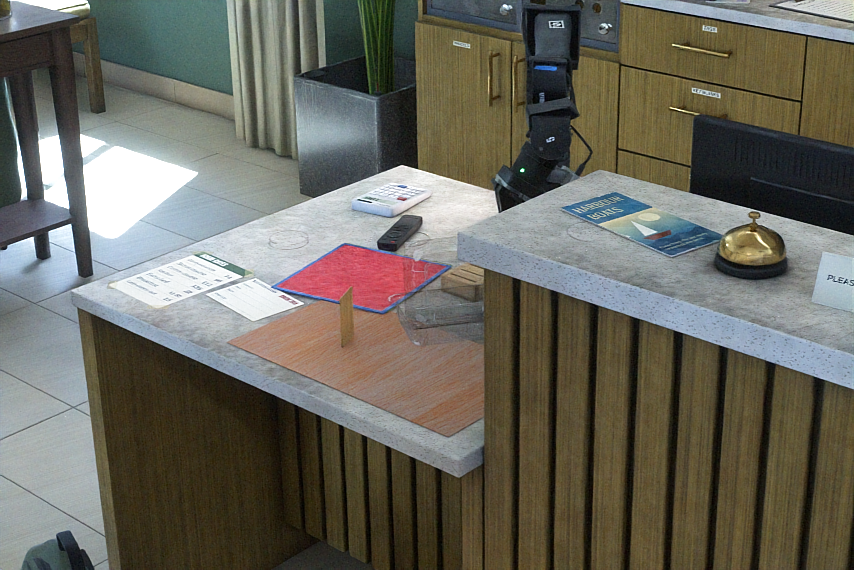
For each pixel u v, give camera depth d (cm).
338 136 502.9
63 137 444.5
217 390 293.3
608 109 420.7
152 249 482.1
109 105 626.0
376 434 220.2
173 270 272.2
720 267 182.1
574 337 193.9
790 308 172.5
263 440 306.8
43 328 429.7
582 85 424.2
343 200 303.5
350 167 503.7
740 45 385.9
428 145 472.6
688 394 184.1
